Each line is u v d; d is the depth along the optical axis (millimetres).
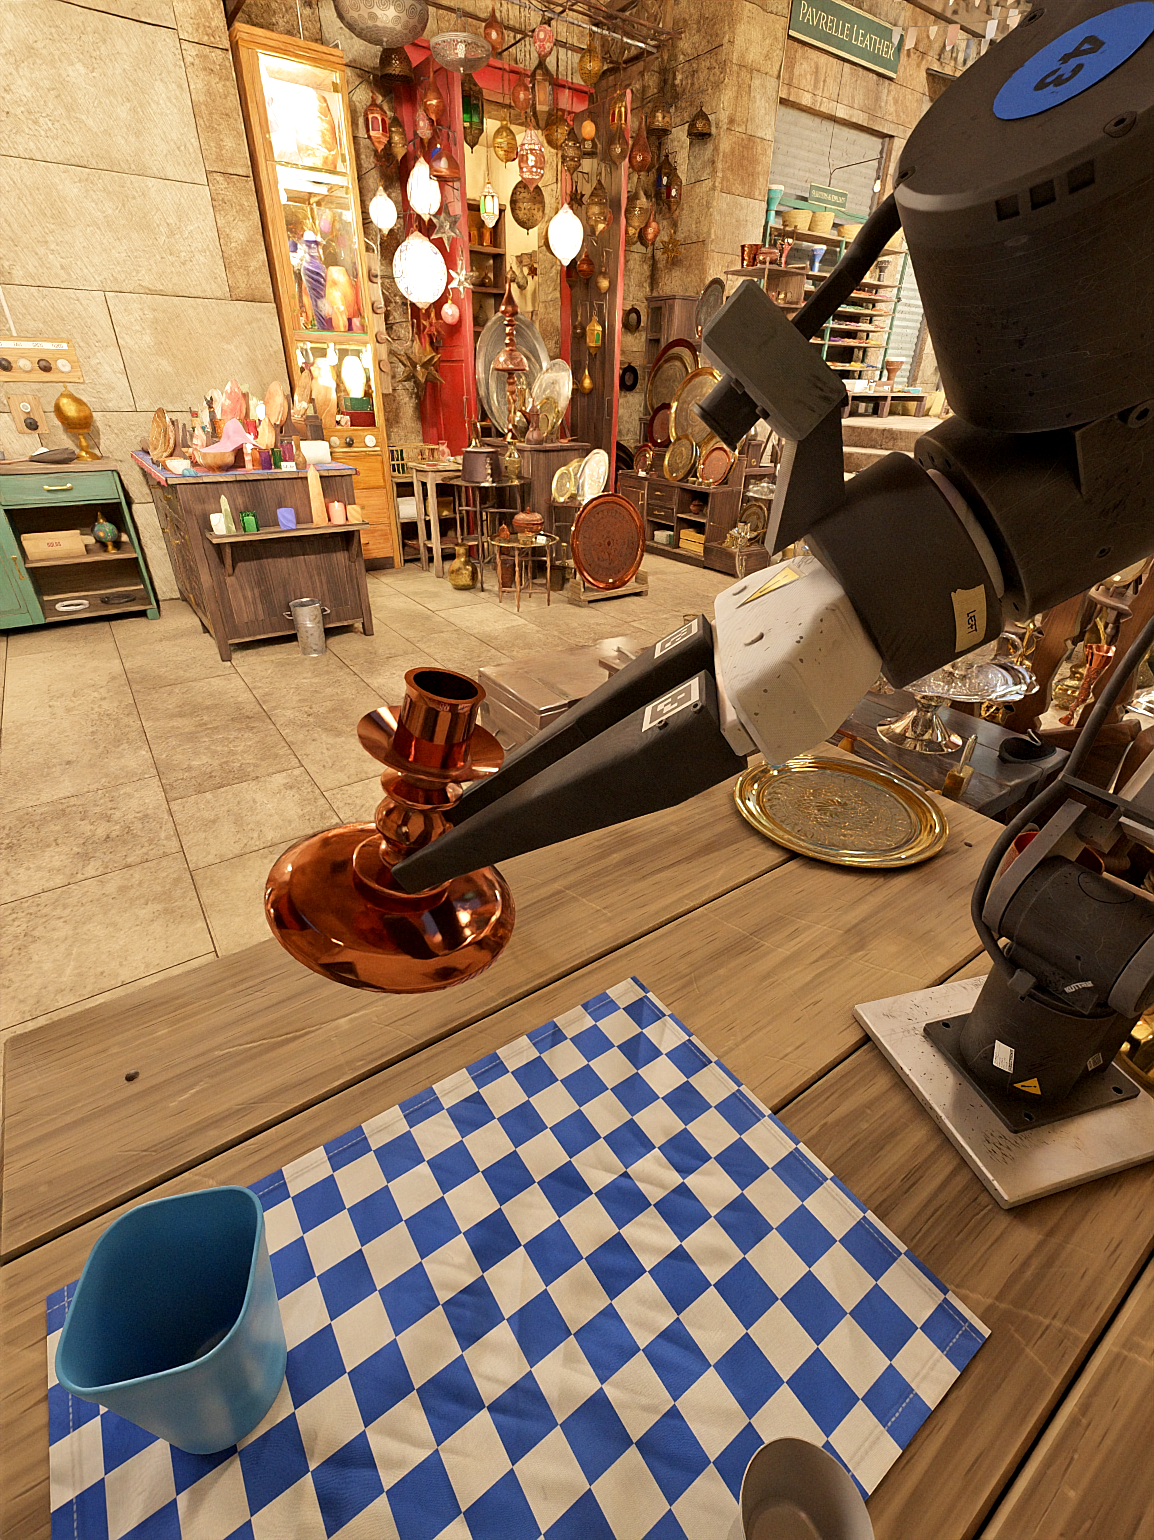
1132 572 2383
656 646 258
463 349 4699
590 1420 298
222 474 3053
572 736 255
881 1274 350
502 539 4170
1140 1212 379
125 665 3343
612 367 5342
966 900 608
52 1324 325
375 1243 358
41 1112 418
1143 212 111
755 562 5089
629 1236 363
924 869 646
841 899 606
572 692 2050
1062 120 112
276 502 3249
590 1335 325
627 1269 349
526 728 2039
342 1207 373
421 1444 291
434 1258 352
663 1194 382
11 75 3097
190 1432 265
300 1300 335
